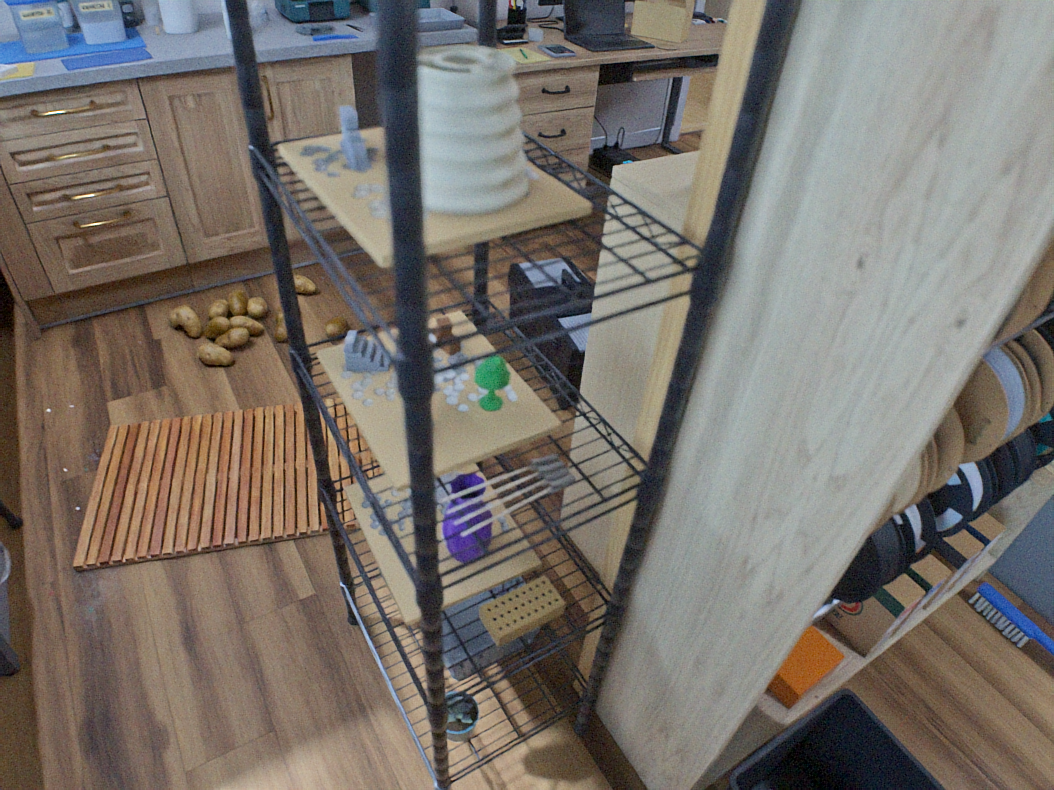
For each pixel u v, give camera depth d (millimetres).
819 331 623
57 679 1366
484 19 852
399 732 1345
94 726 1301
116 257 2219
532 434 885
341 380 943
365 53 2797
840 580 1138
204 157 2178
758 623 834
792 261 625
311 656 1455
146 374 2124
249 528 1701
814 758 1282
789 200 607
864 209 545
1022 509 1547
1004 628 1602
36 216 2007
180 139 2111
